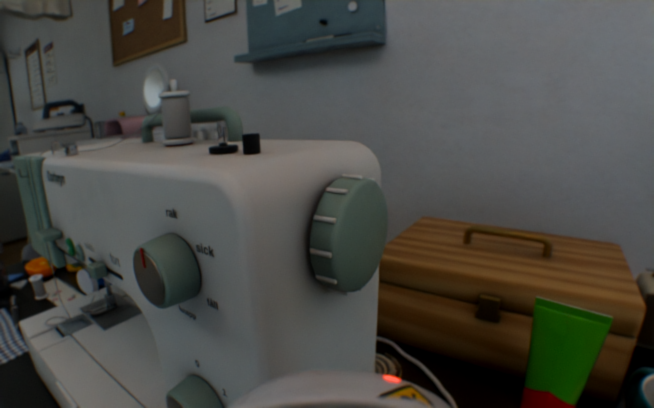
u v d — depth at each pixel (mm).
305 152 203
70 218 291
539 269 402
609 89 593
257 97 1140
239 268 159
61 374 312
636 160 591
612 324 318
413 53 815
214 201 158
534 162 713
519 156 729
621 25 553
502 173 761
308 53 971
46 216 336
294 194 174
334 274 178
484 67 728
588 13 581
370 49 877
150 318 232
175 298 170
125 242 227
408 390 82
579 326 225
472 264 432
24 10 1083
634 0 530
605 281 356
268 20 1025
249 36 1083
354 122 958
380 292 489
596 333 217
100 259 265
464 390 388
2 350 472
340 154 218
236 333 173
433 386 401
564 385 232
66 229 306
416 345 473
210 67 1238
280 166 177
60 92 2180
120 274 246
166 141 293
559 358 233
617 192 624
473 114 769
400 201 933
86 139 1545
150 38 1401
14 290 671
